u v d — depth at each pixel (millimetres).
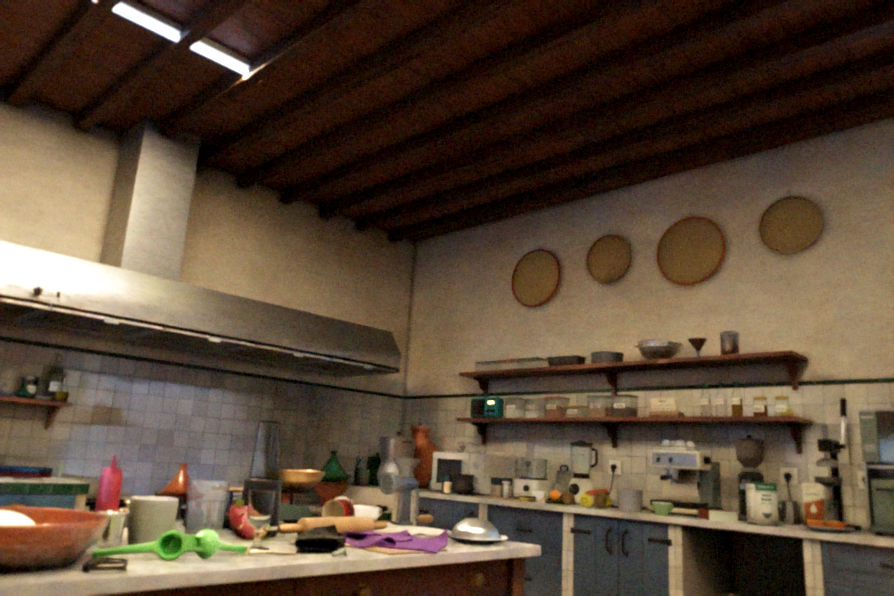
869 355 3440
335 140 4062
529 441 4768
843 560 2834
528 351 4941
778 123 3686
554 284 4889
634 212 4565
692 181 4317
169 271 4032
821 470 3480
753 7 2754
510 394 4970
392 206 5265
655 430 4142
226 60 3331
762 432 3715
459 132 3861
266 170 4580
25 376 3667
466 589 1942
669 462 3652
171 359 4343
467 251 5587
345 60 3368
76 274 3427
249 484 1954
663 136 3772
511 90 3550
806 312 3689
